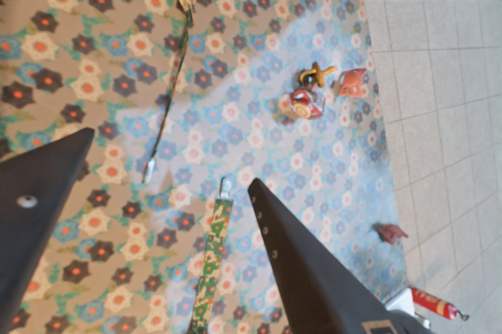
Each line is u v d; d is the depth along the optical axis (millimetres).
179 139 309
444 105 2157
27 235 57
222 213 334
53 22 250
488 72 2565
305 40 402
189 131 315
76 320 260
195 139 318
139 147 287
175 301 307
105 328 272
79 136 98
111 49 274
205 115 324
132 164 284
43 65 246
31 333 243
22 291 56
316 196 414
